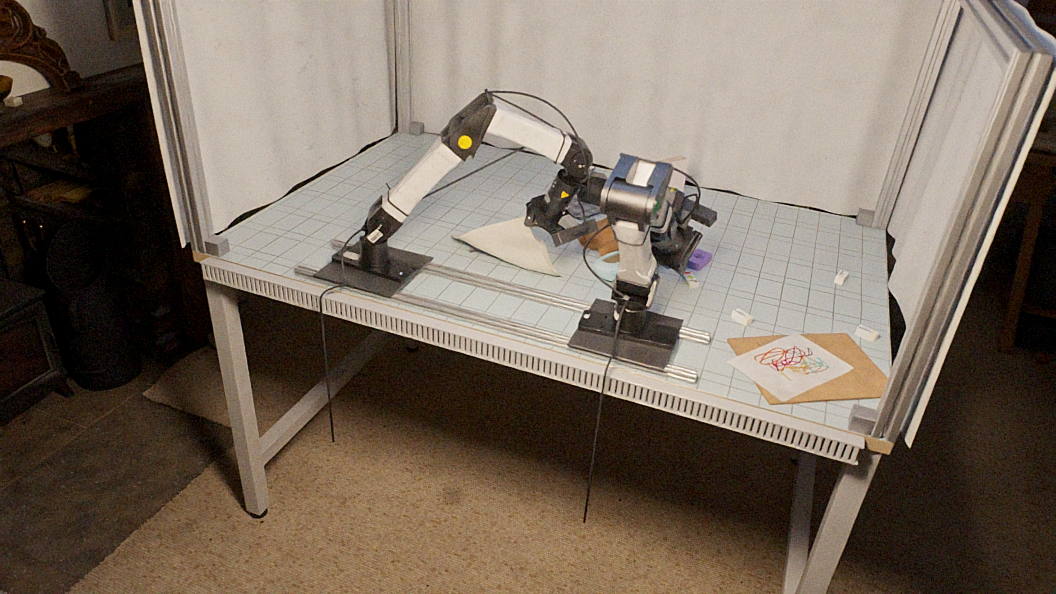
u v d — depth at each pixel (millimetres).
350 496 2337
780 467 2568
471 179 2257
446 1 2357
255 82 1877
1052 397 3009
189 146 1648
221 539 2168
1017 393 3017
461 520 2283
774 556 2241
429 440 2573
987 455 2687
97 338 2591
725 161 2271
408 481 2406
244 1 1784
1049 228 3482
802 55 2053
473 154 1576
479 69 2429
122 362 2684
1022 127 1053
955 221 1142
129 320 2809
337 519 2257
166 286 2759
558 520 2307
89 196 2673
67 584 2012
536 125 1592
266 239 1856
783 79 2096
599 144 2394
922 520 2401
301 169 2150
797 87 2093
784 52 2064
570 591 2092
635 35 2190
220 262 1753
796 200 2243
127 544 2128
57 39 2204
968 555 2290
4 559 2066
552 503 2364
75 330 2518
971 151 1482
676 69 2183
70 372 2759
